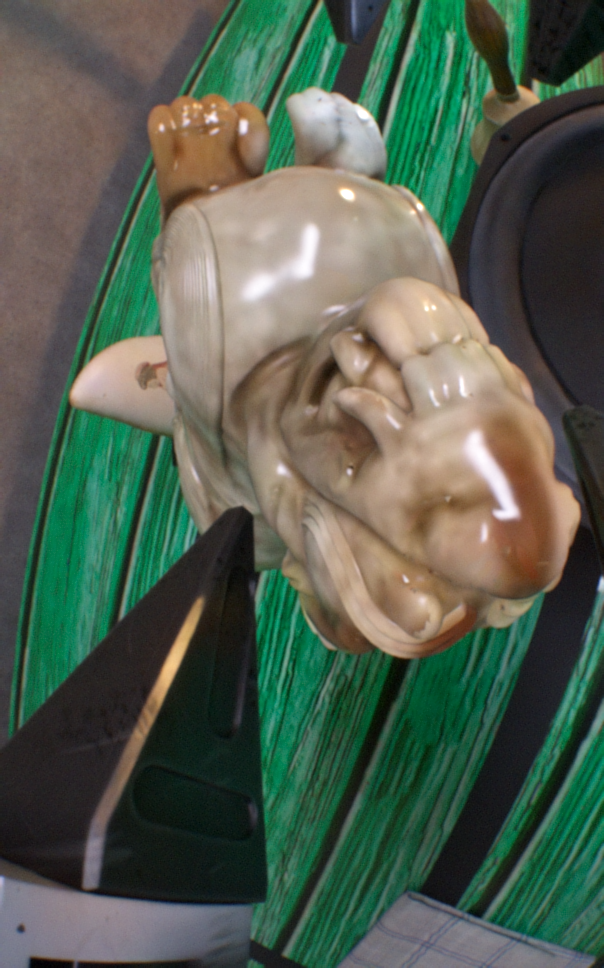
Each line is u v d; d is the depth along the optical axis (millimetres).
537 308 212
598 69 308
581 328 203
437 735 332
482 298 220
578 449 59
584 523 197
